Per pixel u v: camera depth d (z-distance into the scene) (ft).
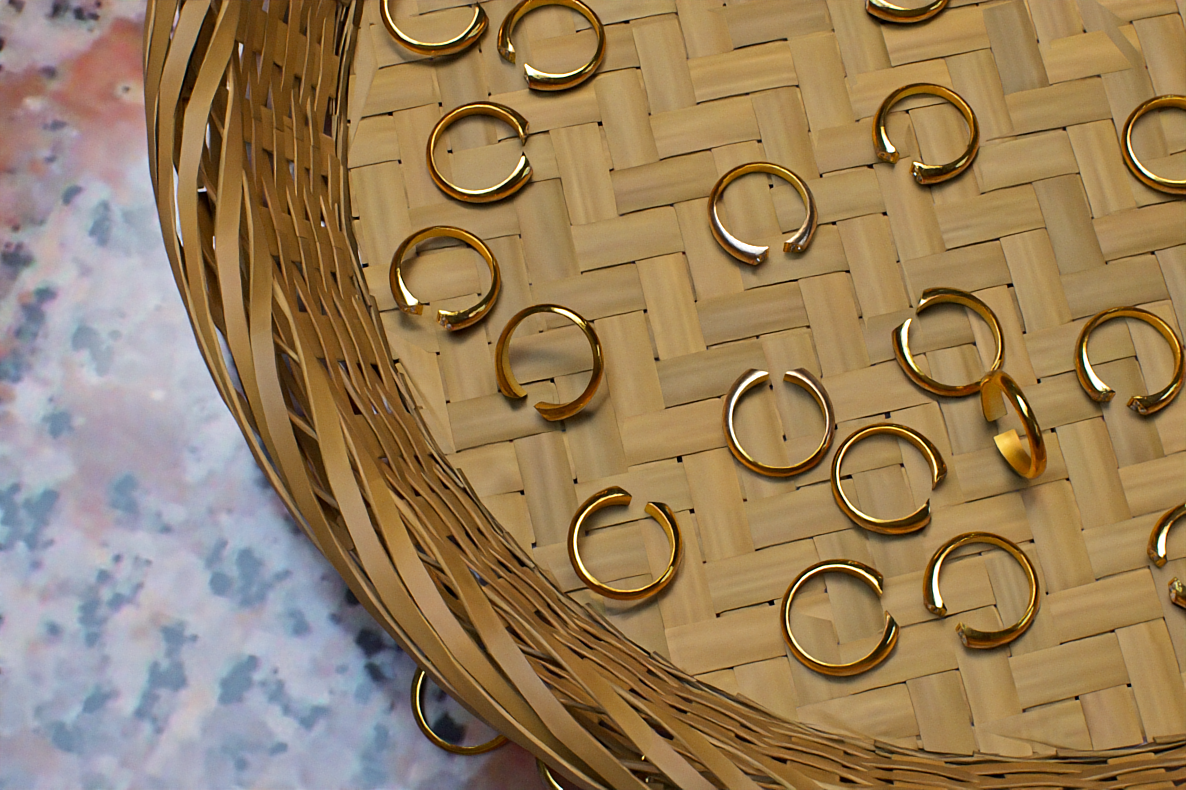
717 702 1.197
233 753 1.212
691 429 1.274
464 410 1.275
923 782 1.170
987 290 1.311
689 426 1.275
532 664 1.145
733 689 1.223
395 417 1.245
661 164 1.332
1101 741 1.219
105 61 1.354
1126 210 1.331
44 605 1.237
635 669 1.192
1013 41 1.367
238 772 1.208
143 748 1.211
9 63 1.352
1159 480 1.272
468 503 1.235
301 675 1.227
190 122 1.164
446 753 1.215
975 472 1.271
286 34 1.299
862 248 1.317
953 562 1.254
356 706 1.222
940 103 1.352
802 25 1.367
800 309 1.303
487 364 1.285
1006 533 1.259
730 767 1.060
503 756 1.215
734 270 1.310
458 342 1.289
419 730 1.219
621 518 1.255
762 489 1.264
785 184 1.331
